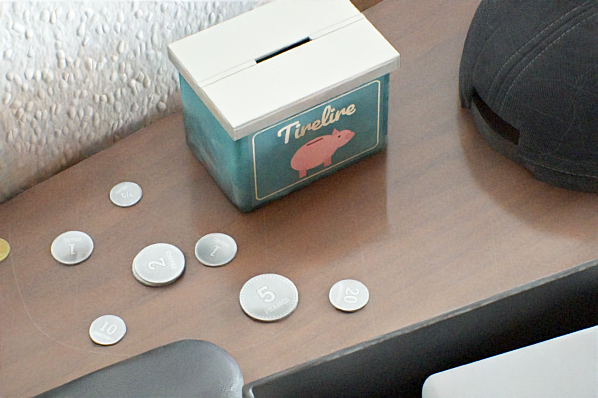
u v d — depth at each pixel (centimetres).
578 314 79.1
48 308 86.7
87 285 87.7
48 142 94.3
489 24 92.2
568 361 71.9
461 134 94.5
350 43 88.6
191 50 88.5
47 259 88.9
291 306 86.2
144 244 89.5
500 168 92.7
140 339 85.2
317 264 88.3
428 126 95.0
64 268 88.5
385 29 100.5
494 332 77.2
